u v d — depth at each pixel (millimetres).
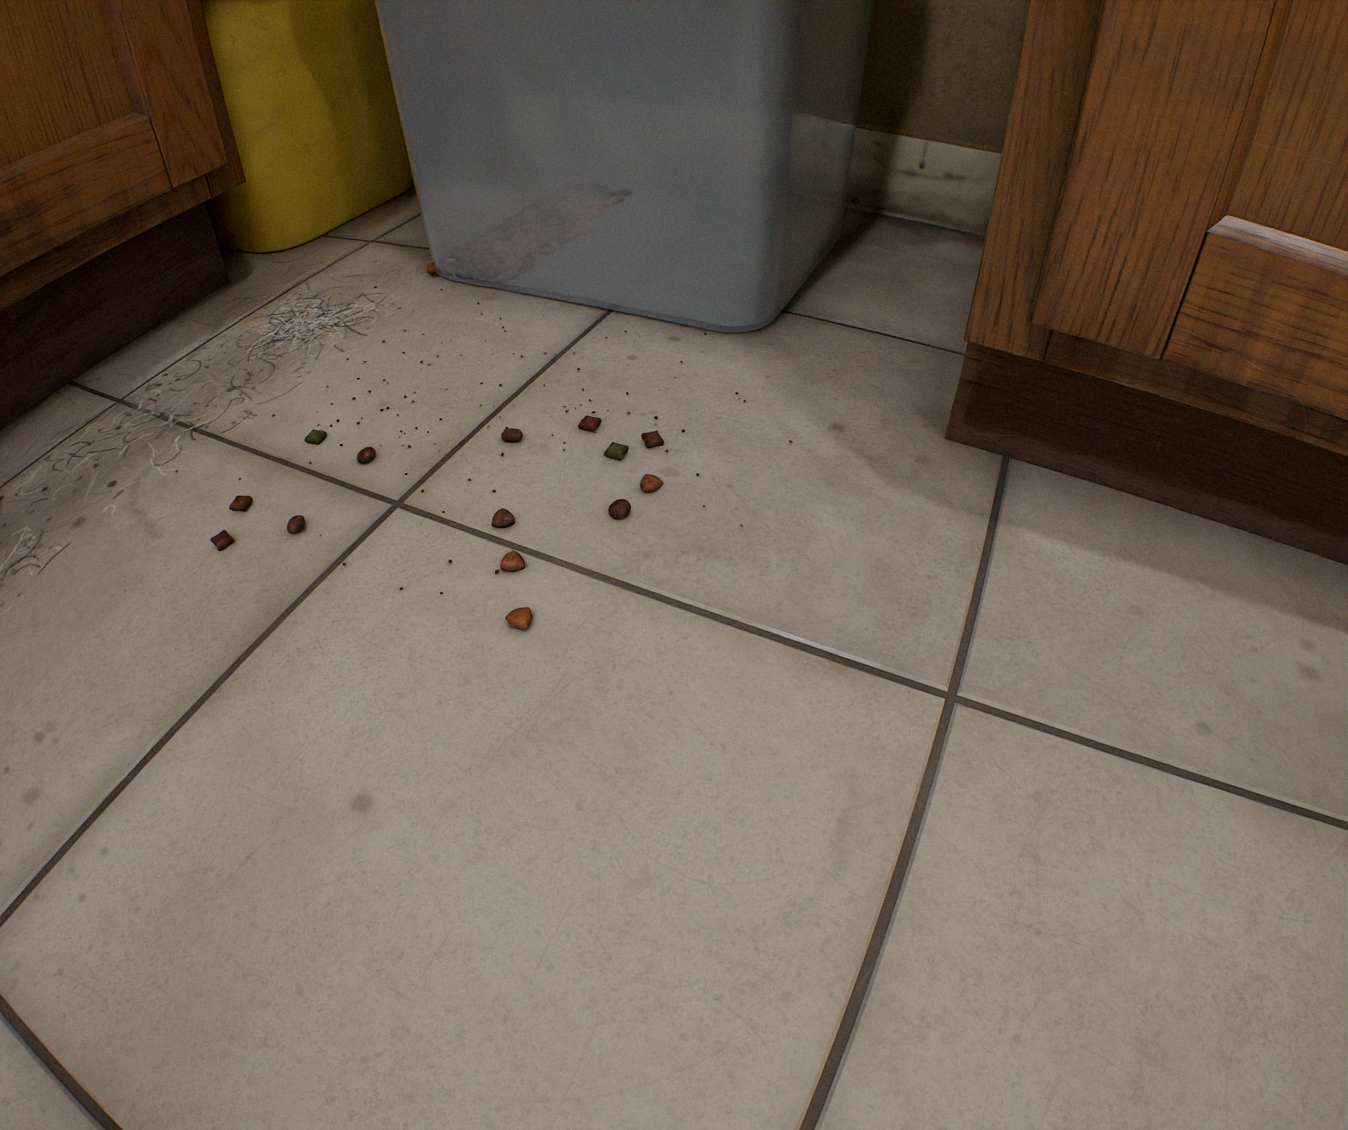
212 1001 232
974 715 317
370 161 764
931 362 527
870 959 246
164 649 351
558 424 478
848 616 360
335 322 597
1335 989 213
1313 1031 204
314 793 296
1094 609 357
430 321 587
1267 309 245
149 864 269
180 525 419
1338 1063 194
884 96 674
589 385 510
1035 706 318
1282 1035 206
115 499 440
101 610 370
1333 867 248
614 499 425
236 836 280
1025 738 307
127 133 452
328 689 334
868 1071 217
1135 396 383
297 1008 233
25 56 371
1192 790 281
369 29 682
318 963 245
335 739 315
